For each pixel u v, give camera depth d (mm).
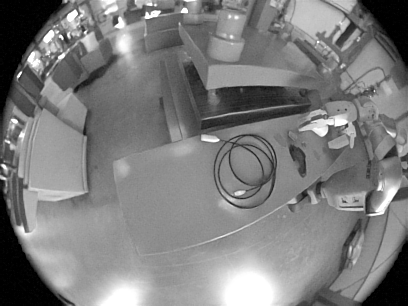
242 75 204
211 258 911
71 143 747
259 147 301
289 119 350
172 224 223
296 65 232
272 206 261
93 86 1296
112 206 913
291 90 409
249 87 364
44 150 327
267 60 202
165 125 1246
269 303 662
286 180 285
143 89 1359
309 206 1190
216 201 250
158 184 244
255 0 777
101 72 1300
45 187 281
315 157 324
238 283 818
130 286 599
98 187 933
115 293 454
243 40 142
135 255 793
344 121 150
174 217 228
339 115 153
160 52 1674
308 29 2342
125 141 1132
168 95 430
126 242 823
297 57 265
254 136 302
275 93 379
